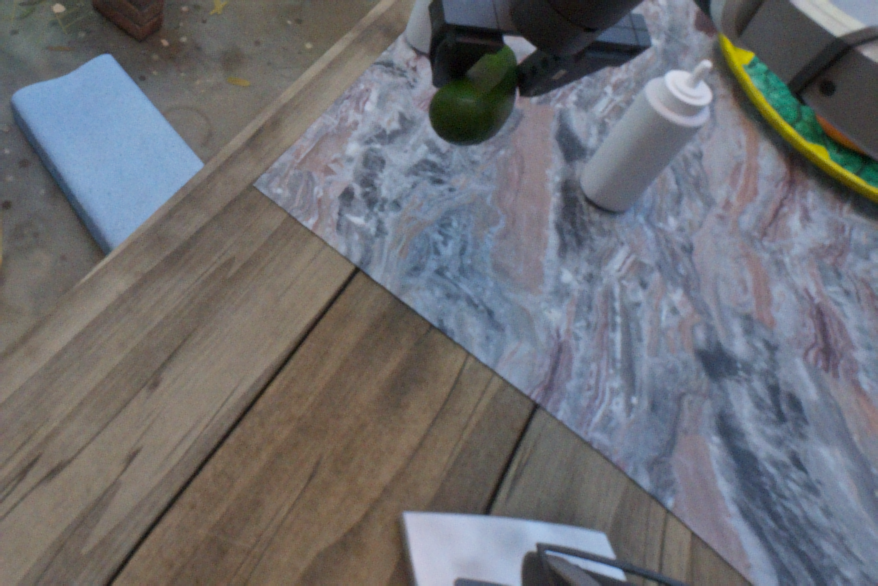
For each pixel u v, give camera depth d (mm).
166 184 1757
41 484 502
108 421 536
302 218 674
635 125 636
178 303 608
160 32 2250
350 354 586
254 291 620
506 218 688
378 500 508
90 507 493
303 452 529
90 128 1862
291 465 522
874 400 599
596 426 552
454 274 642
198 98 2061
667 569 502
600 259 661
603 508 517
